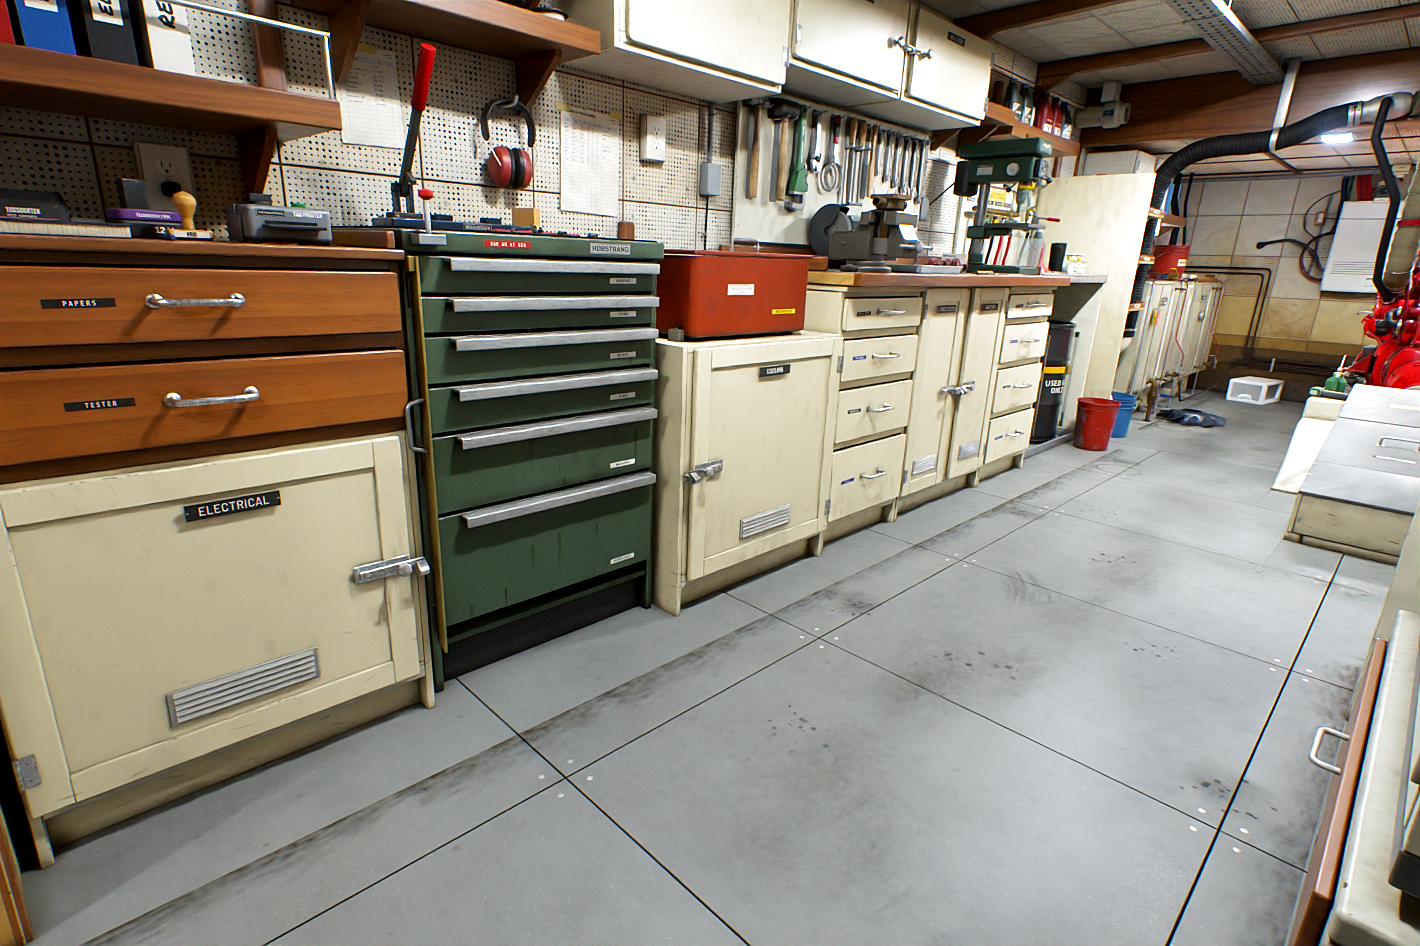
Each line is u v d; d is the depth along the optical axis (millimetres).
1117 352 3963
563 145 1973
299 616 1268
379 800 1257
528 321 1492
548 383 1527
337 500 1268
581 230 2078
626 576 1885
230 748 1250
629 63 1874
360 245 1327
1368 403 3134
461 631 1581
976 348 2835
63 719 1067
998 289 2839
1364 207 5108
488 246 1388
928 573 2264
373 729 1439
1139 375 4531
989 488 3159
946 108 2790
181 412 1075
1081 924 1074
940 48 2652
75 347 990
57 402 977
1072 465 3584
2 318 922
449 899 1073
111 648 1087
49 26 1052
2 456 951
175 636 1142
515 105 1777
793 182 2570
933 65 2646
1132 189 3781
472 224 1623
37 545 1001
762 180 2494
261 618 1225
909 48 2506
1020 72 3654
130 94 1097
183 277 1040
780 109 2403
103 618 1072
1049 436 3973
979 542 2536
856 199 2890
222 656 1196
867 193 2876
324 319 1181
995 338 2935
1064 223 4039
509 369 1486
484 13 1517
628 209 2175
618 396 1703
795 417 2080
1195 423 4635
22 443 962
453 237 1337
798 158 2555
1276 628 2002
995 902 1104
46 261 951
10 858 956
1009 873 1158
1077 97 4186
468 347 1383
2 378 935
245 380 1123
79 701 1075
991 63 2921
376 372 1258
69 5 1203
